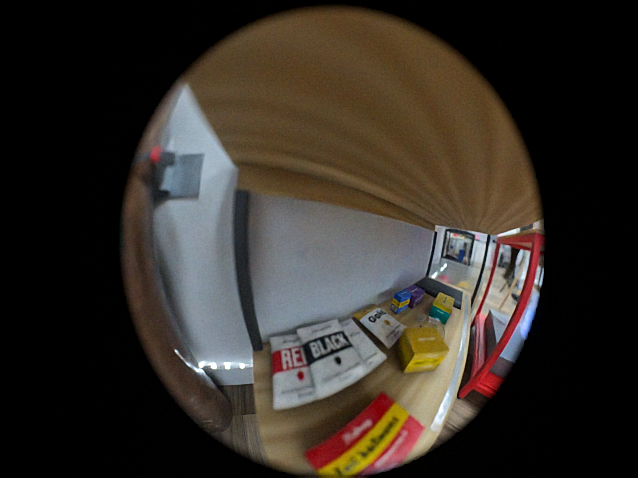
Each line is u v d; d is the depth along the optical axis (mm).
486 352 203
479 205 178
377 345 329
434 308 428
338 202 341
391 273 624
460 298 531
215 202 204
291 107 81
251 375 288
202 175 172
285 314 347
